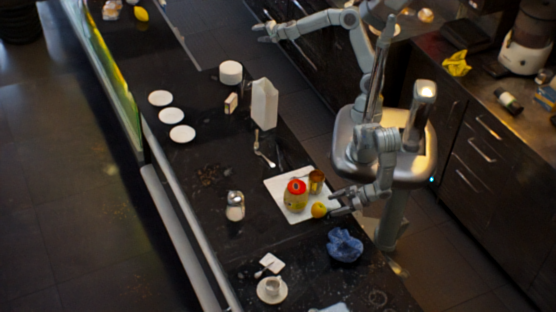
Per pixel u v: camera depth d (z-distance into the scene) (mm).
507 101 3308
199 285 3118
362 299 2435
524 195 3293
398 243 3822
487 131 3405
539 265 3347
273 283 2429
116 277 3534
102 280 3516
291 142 3039
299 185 2665
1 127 4328
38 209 3846
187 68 3404
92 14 3703
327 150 4366
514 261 3511
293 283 2465
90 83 4720
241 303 2389
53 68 4815
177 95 3238
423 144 3003
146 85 3279
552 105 3301
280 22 4855
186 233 3307
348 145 2888
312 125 4543
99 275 3538
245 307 2378
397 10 2484
